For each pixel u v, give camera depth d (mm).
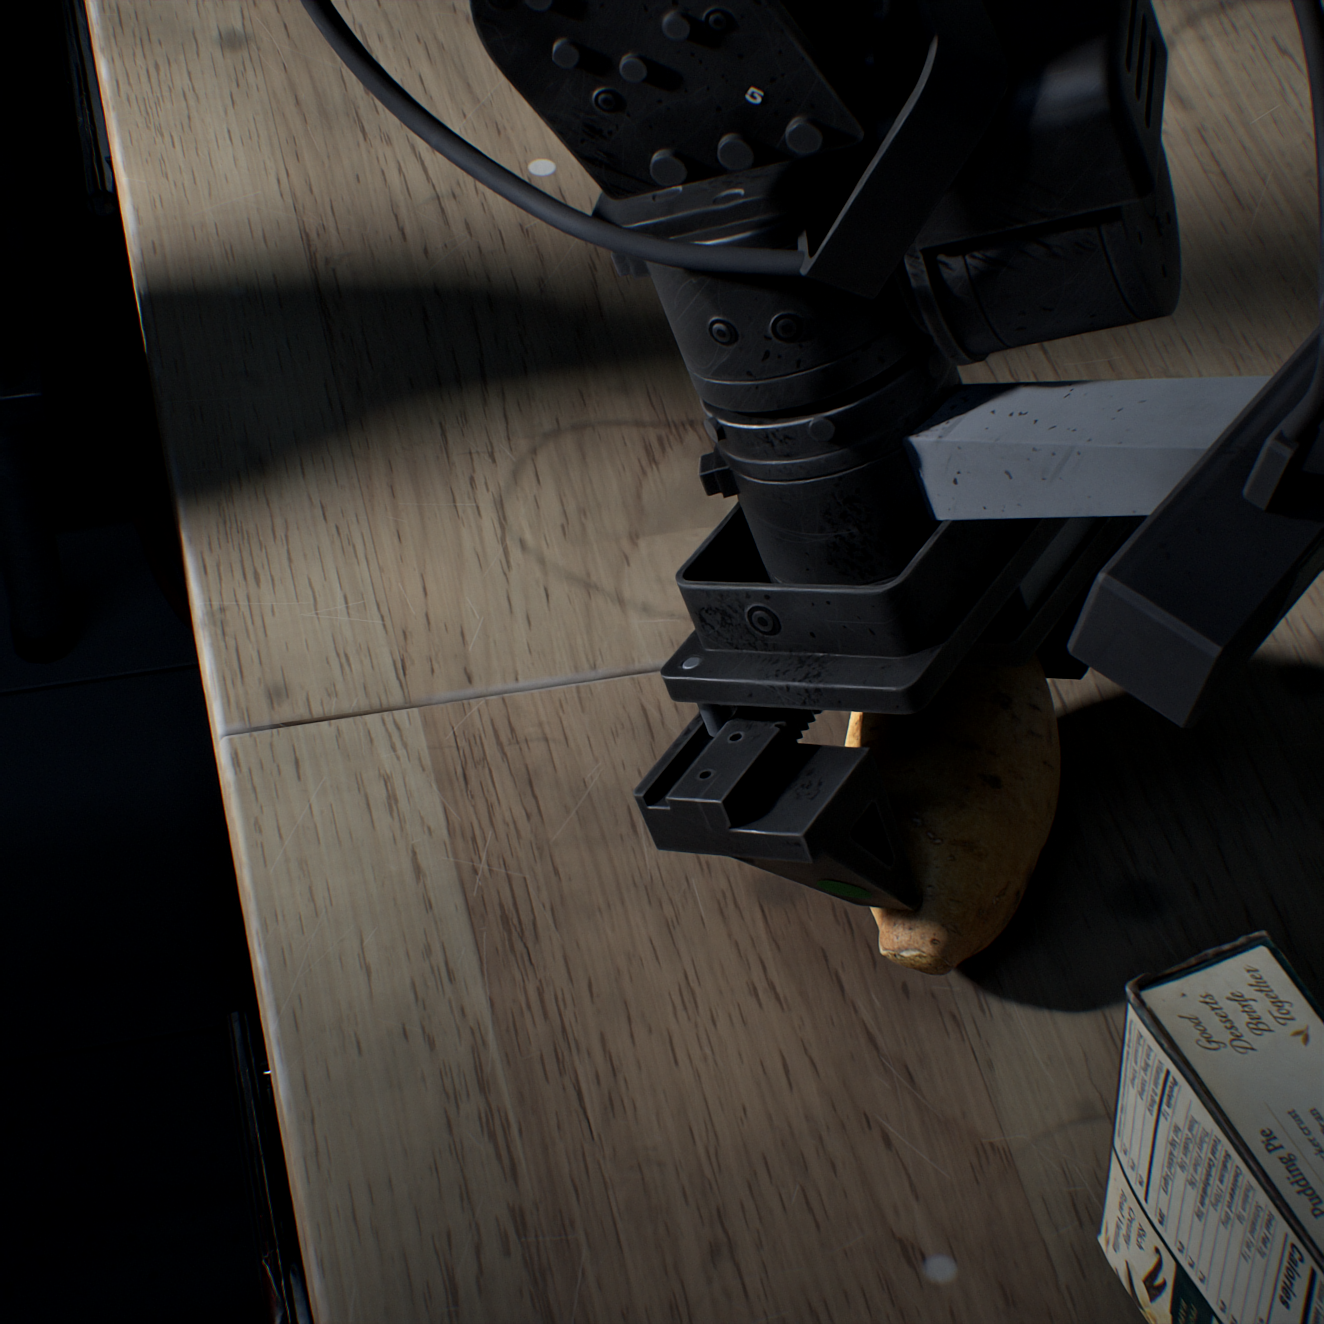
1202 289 1009
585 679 891
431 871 841
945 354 732
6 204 2136
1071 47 688
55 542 2115
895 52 712
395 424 964
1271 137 1064
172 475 950
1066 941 825
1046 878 839
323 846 847
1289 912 831
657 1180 773
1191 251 1022
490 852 845
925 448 747
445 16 1112
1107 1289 752
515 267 1016
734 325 734
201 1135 1889
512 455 954
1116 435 712
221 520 934
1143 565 665
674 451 955
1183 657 661
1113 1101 789
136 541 2242
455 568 920
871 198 697
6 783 2083
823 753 777
